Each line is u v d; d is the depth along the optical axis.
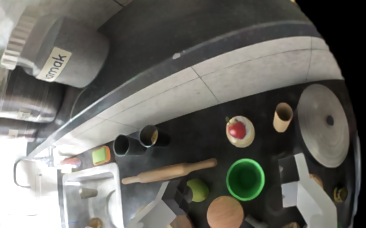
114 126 0.574
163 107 0.449
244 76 0.274
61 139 0.655
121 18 0.142
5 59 0.103
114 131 0.626
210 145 0.437
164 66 0.111
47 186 1.082
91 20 0.161
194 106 0.443
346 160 0.111
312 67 0.142
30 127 0.282
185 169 0.454
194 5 0.082
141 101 0.410
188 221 0.437
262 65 0.221
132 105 0.429
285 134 0.280
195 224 0.455
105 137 0.690
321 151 0.167
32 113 0.207
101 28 0.169
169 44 0.101
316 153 0.180
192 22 0.086
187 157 0.488
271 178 0.310
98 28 0.174
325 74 0.121
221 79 0.301
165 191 0.103
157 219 0.101
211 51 0.089
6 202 0.861
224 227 0.336
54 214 1.082
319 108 0.159
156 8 0.108
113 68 0.145
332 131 0.134
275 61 0.194
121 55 0.138
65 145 0.748
